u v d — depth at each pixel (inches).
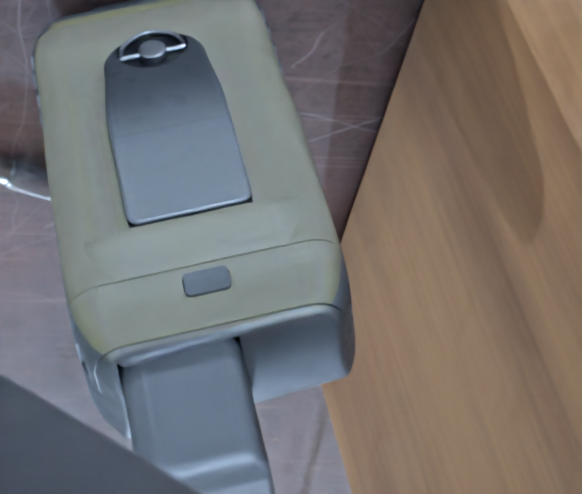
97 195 14.55
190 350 13.50
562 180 14.53
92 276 13.90
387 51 18.40
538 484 14.88
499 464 15.66
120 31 16.24
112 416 13.99
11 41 17.26
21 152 18.35
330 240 14.05
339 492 24.23
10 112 17.92
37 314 20.25
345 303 13.84
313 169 14.71
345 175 19.64
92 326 13.69
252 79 15.49
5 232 19.16
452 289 16.79
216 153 14.56
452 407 16.74
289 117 15.13
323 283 13.76
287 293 13.70
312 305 13.62
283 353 13.76
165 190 14.31
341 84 18.61
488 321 15.94
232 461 12.78
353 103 18.85
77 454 2.61
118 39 16.13
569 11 15.79
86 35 16.27
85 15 16.81
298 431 23.00
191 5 16.54
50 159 15.14
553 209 14.69
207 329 13.55
